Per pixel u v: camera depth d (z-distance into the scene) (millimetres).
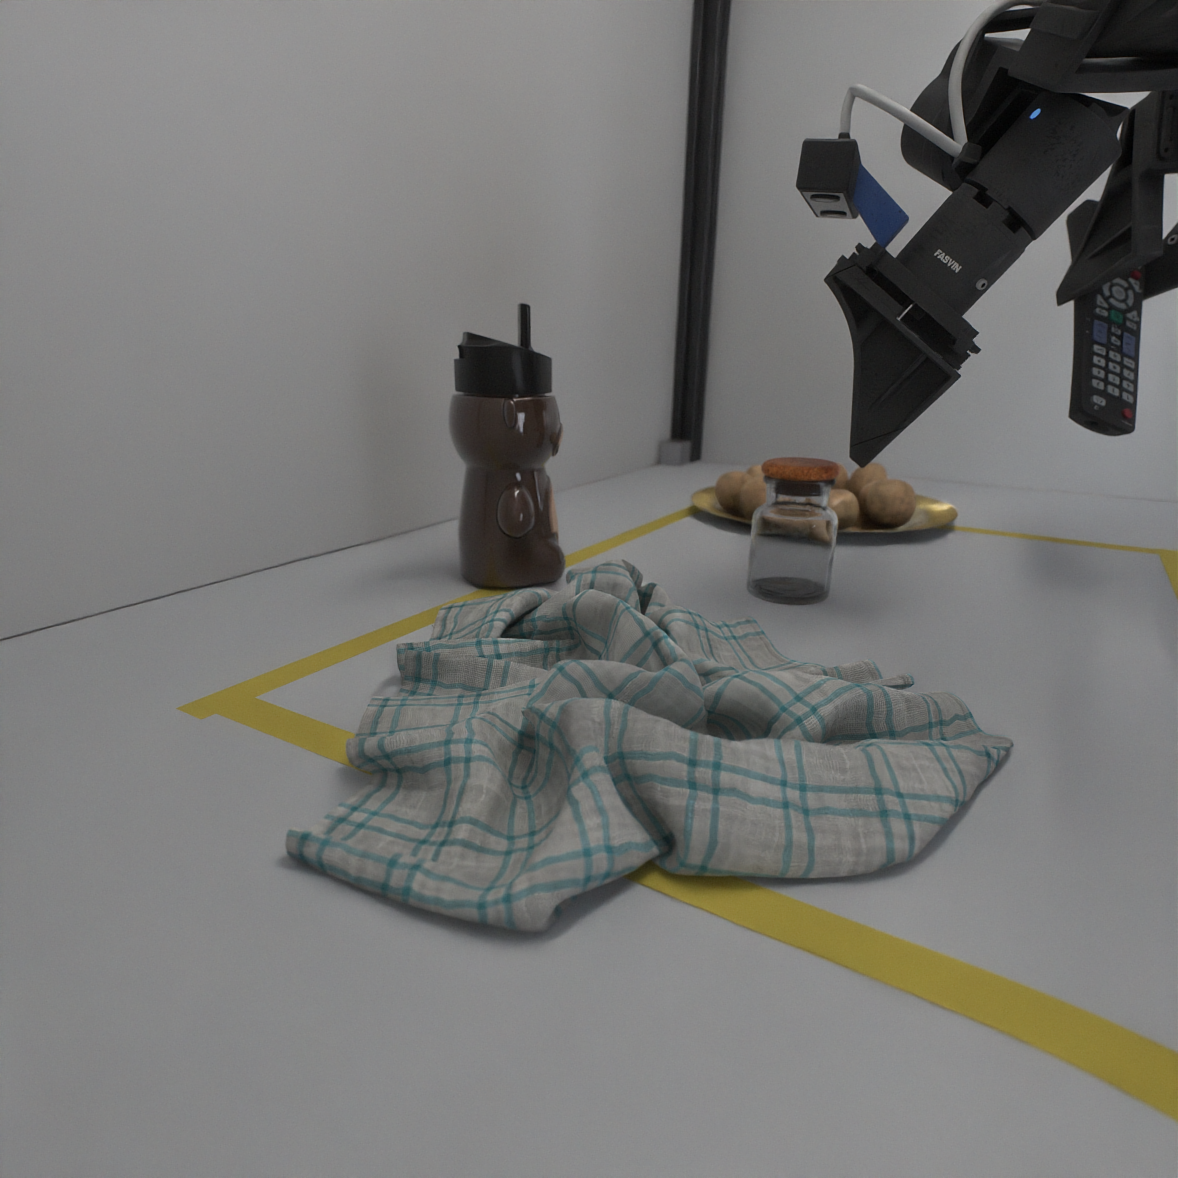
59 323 471
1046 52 407
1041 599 577
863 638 495
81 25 467
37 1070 202
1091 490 990
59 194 462
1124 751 360
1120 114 427
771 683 348
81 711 385
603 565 476
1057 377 979
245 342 577
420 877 254
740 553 695
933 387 476
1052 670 450
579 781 269
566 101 856
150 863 275
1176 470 941
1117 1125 193
